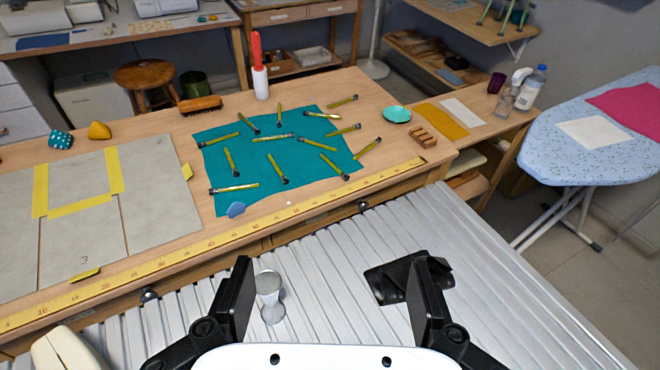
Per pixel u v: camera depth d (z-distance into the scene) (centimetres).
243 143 95.0
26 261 66.1
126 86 182.2
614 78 166.1
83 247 68.9
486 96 145.7
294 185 84.8
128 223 73.7
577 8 169.9
